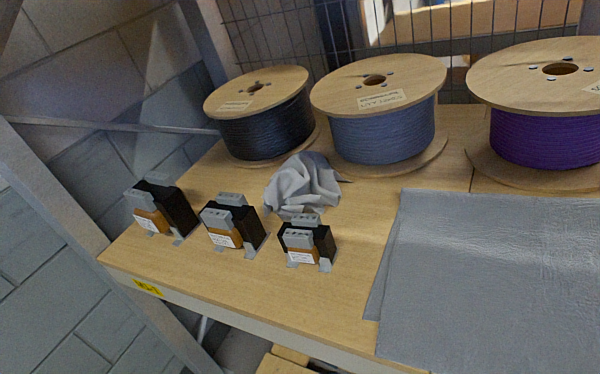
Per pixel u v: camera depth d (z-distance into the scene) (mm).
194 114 1262
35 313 881
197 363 1235
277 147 987
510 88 653
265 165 998
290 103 948
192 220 846
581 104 560
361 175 840
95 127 890
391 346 512
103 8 956
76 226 842
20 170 735
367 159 843
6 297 826
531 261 554
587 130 616
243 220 689
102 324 1035
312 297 624
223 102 1003
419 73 806
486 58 774
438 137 871
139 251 860
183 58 1199
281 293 649
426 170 806
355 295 603
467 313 517
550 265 540
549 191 655
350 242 700
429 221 671
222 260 758
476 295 535
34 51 829
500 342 474
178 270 771
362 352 528
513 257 567
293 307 618
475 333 492
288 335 624
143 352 1167
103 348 1045
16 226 830
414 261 611
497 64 739
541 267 542
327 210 791
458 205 661
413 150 824
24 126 826
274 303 636
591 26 802
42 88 850
